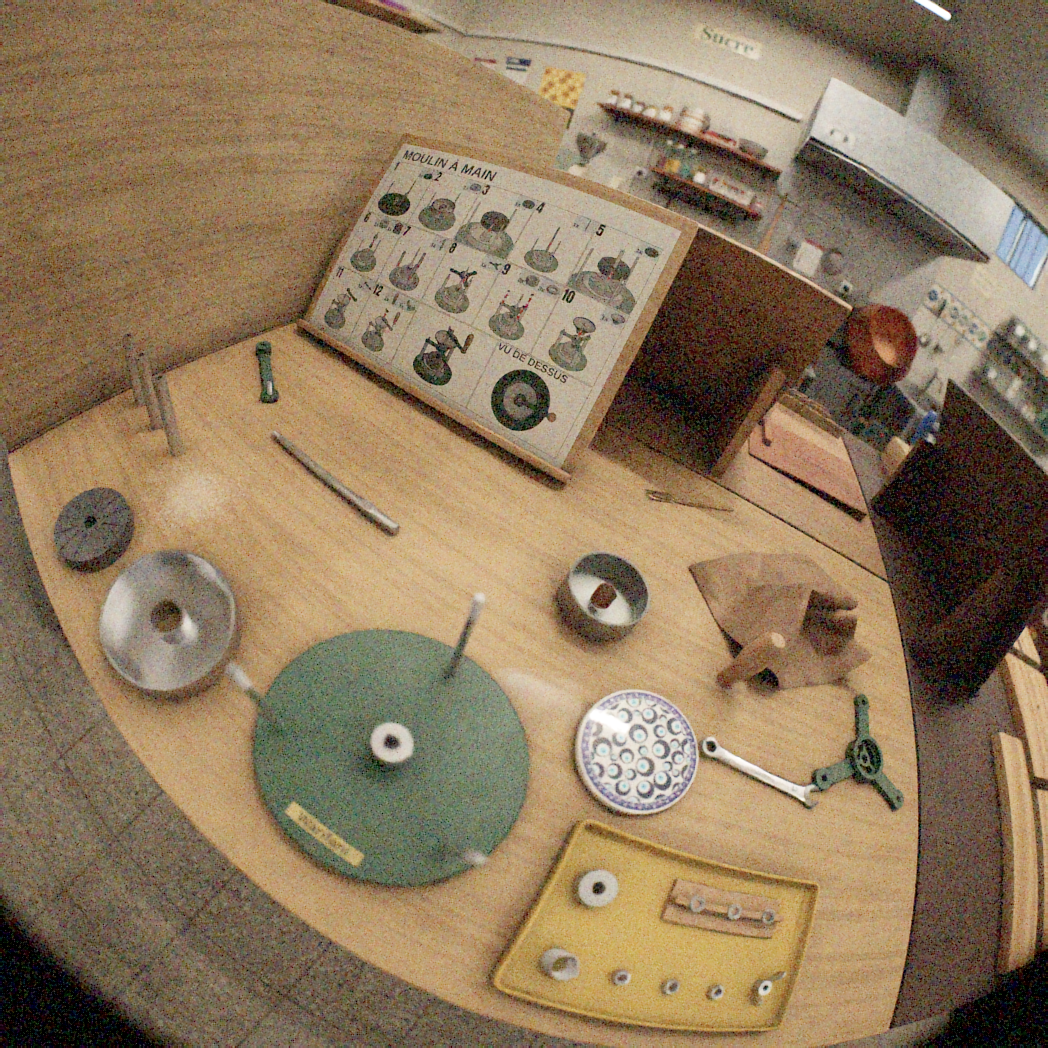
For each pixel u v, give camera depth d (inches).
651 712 10.70
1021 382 67.02
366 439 16.90
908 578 20.51
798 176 79.27
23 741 11.79
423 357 19.79
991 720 11.49
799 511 22.73
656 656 12.78
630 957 4.66
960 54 33.18
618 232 17.56
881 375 70.85
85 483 9.60
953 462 20.61
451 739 8.58
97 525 8.42
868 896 5.36
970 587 15.98
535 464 18.07
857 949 3.71
